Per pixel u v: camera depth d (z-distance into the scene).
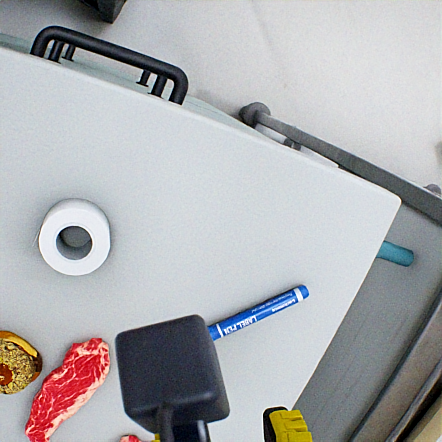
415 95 1.363
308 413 0.600
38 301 0.365
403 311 0.502
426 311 0.468
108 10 0.775
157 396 0.106
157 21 1.131
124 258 0.369
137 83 0.731
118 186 0.348
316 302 0.426
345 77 1.294
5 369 0.349
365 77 1.307
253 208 0.379
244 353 0.428
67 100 0.318
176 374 0.109
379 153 1.403
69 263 0.334
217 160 0.359
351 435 0.496
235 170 0.365
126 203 0.354
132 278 0.377
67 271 0.336
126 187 0.350
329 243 0.407
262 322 0.420
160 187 0.356
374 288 0.562
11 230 0.340
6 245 0.343
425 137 1.422
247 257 0.393
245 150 0.361
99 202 0.349
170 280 0.385
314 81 1.279
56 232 0.324
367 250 0.419
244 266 0.395
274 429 0.226
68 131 0.326
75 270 0.337
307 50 1.243
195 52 1.181
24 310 0.365
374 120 1.361
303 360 0.447
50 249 0.327
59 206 0.329
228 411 0.120
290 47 1.230
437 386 0.489
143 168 0.348
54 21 1.070
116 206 0.353
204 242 0.380
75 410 0.399
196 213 0.370
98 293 0.374
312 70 1.266
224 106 1.250
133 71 1.164
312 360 0.450
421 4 1.261
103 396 0.411
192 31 1.160
